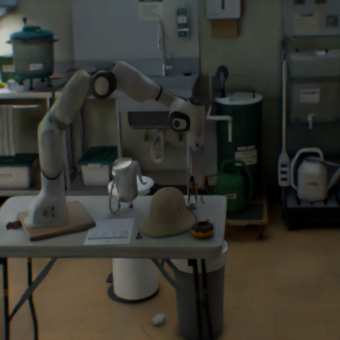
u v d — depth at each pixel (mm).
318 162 5141
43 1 5672
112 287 4424
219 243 2942
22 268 4779
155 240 3002
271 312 4067
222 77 5298
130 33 5630
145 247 2950
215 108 5682
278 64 5530
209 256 2923
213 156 5778
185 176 5852
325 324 3918
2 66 5564
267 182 5767
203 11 5514
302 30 5423
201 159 3202
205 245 2929
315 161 5251
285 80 5092
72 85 3101
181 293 3237
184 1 5512
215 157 5778
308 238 5021
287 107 5599
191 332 3799
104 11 5618
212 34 5489
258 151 5338
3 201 6051
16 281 4599
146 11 5571
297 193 5255
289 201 5184
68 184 5381
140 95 3128
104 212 3342
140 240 3010
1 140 5284
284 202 5369
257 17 5467
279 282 4410
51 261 3285
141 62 5663
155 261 3220
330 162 5656
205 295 3403
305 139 5640
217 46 5562
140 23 5600
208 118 5123
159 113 5171
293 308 4099
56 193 3177
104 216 3293
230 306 4154
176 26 5566
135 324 4011
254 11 5460
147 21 5589
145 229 3074
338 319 3963
